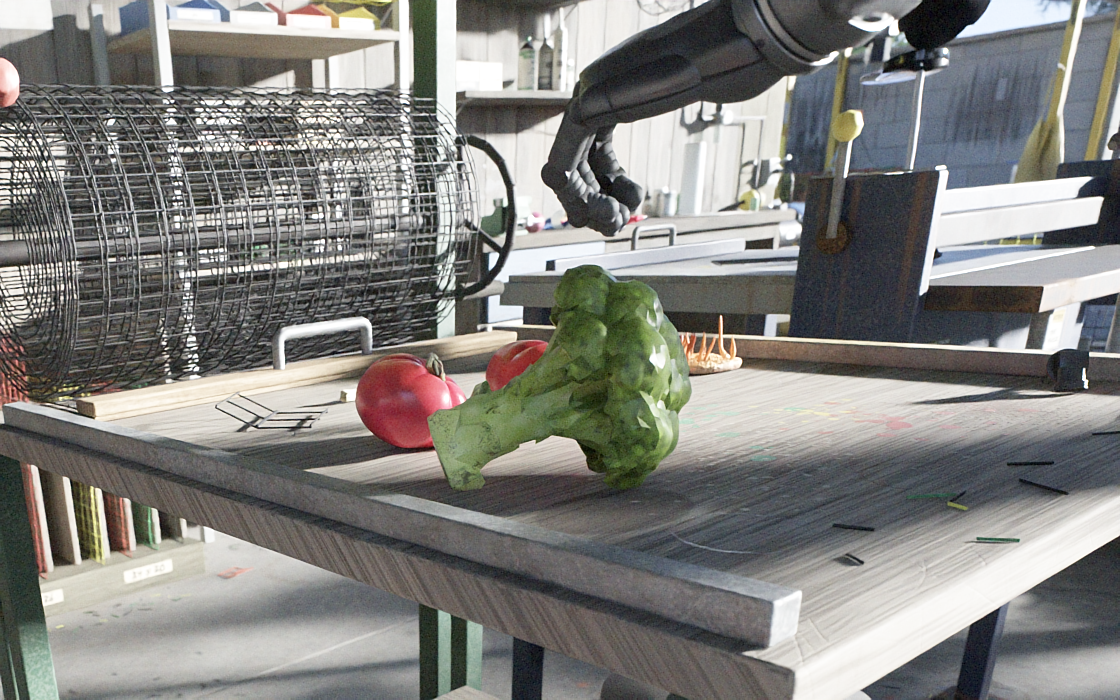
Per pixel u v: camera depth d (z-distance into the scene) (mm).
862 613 475
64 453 968
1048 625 2366
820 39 442
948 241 1364
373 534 643
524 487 725
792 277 1382
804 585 513
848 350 1108
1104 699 2023
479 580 559
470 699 1715
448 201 1413
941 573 516
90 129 1109
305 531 681
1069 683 2095
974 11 1581
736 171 5241
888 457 736
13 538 1197
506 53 4134
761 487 685
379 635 2574
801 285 1350
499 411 688
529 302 1749
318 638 2582
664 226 1947
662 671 477
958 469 694
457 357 1360
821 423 853
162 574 3035
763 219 4389
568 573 523
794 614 449
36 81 3093
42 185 1081
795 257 1795
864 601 489
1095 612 2417
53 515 2986
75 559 2948
